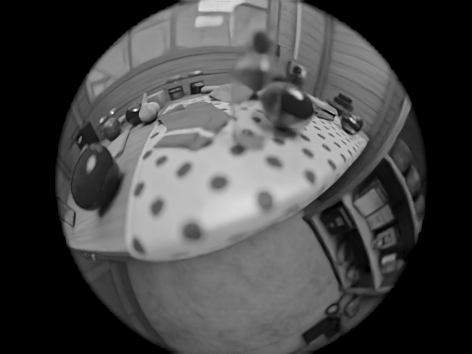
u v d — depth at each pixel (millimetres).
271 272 617
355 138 181
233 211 60
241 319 325
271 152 94
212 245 62
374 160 222
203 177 74
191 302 393
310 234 796
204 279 559
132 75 126
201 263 642
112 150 95
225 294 492
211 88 280
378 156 194
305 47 228
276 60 244
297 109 77
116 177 54
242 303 441
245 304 435
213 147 95
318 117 204
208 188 69
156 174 74
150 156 88
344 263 419
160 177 73
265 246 757
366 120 299
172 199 62
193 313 314
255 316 346
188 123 121
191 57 221
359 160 470
